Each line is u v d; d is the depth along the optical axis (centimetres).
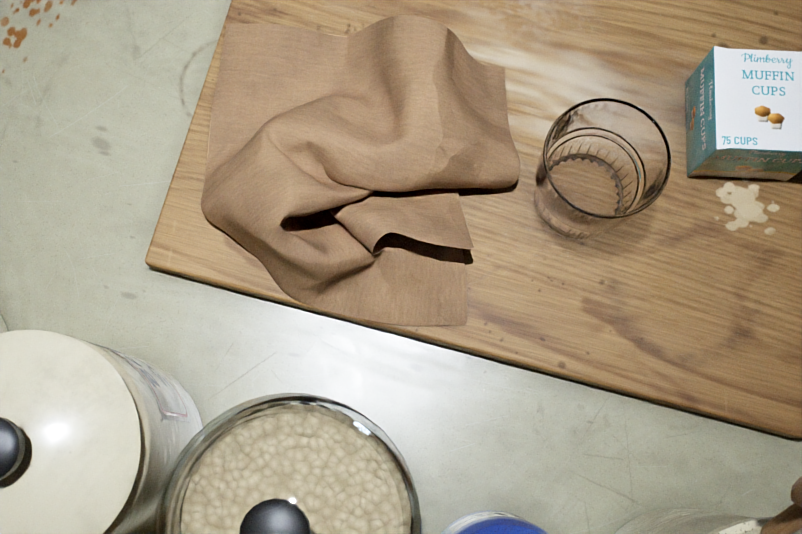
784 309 63.1
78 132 68.4
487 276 63.8
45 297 65.8
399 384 64.3
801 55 60.3
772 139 59.1
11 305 65.7
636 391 62.1
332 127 60.3
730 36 67.4
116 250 66.5
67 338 48.7
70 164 67.9
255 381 64.4
